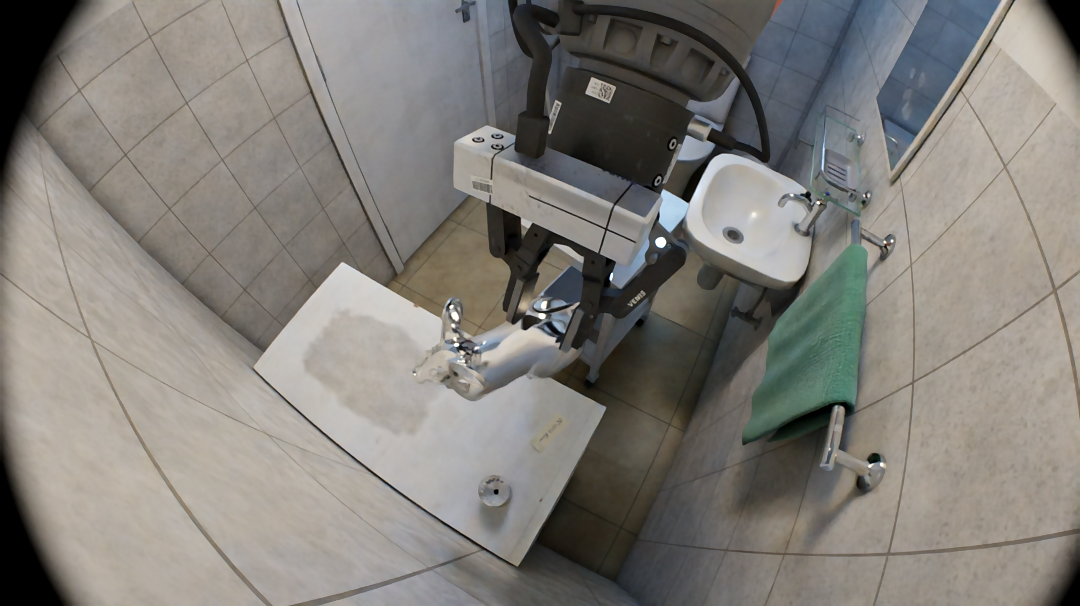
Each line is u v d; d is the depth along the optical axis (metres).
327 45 0.938
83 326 0.135
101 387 0.113
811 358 0.496
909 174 0.516
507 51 1.745
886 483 0.323
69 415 0.077
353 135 1.227
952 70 0.389
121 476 0.083
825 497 0.423
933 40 0.460
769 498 0.573
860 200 0.685
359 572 0.174
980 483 0.200
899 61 0.620
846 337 0.433
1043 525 0.125
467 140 0.160
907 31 0.619
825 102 1.385
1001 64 0.276
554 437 0.597
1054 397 0.156
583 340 0.266
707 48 0.146
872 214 0.633
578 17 0.151
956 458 0.241
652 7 0.135
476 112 1.803
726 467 0.855
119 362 0.150
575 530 1.319
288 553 0.139
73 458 0.065
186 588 0.068
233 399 0.319
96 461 0.075
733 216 1.162
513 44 1.754
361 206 1.433
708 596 0.563
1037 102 0.213
